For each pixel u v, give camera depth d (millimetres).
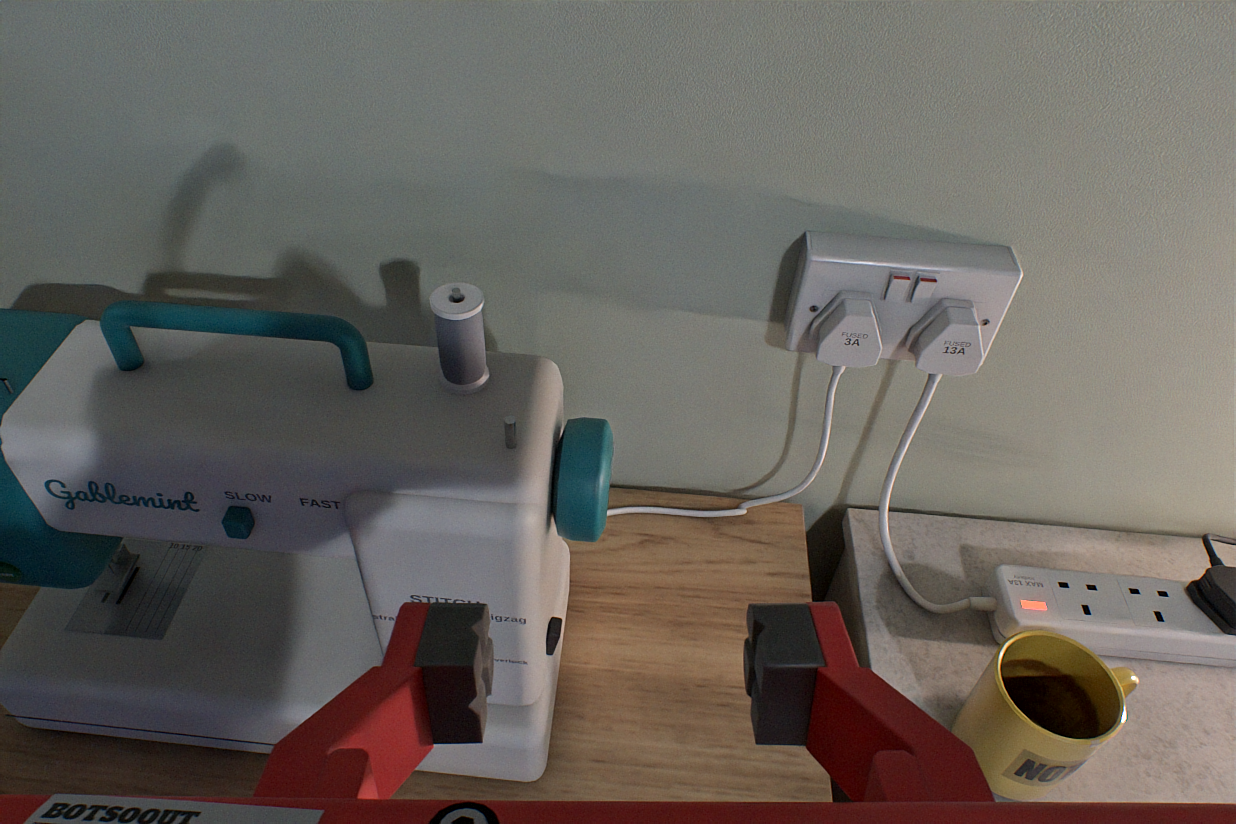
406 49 544
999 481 768
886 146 559
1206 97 518
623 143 576
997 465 755
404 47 543
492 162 594
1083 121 535
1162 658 678
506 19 525
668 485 814
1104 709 569
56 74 577
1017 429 722
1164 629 661
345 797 111
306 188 623
